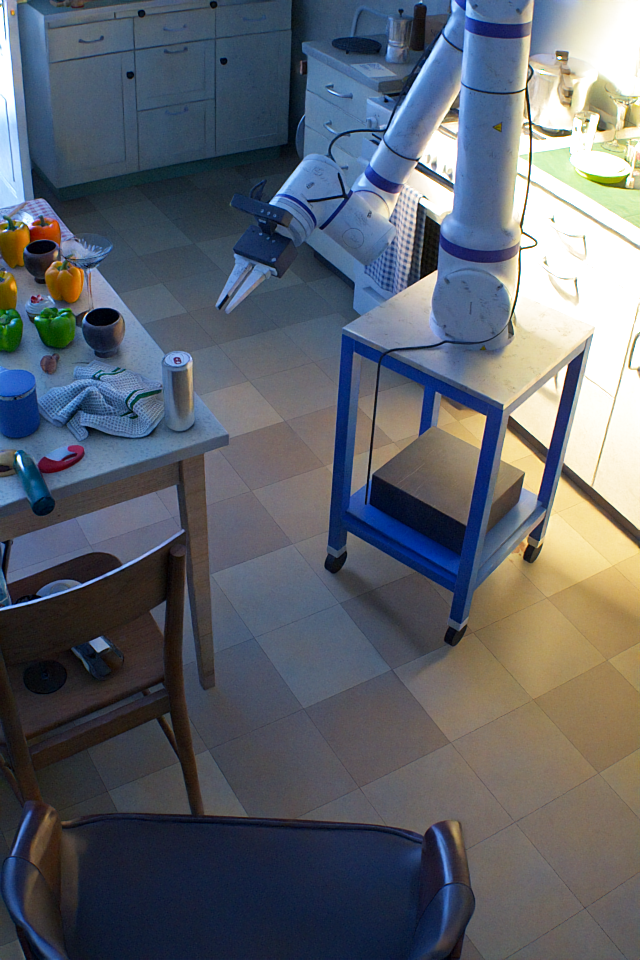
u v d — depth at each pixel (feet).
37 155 14.729
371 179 6.590
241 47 14.367
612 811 7.001
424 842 4.302
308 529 9.236
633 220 7.913
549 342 7.303
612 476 9.045
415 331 7.316
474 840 6.800
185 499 6.490
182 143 14.848
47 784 6.972
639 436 8.576
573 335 7.402
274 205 5.957
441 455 8.466
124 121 14.110
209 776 7.128
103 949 4.359
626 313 8.279
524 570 8.943
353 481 9.795
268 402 10.739
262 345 11.603
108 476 5.884
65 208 14.302
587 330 7.472
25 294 7.422
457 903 3.876
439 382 6.951
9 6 10.760
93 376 6.438
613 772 7.273
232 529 9.187
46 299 7.047
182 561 5.072
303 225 6.215
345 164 11.532
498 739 7.496
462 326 6.411
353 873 4.767
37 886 3.905
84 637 5.060
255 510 9.403
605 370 8.724
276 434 10.314
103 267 12.923
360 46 11.227
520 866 6.640
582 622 8.473
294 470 9.882
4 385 5.917
